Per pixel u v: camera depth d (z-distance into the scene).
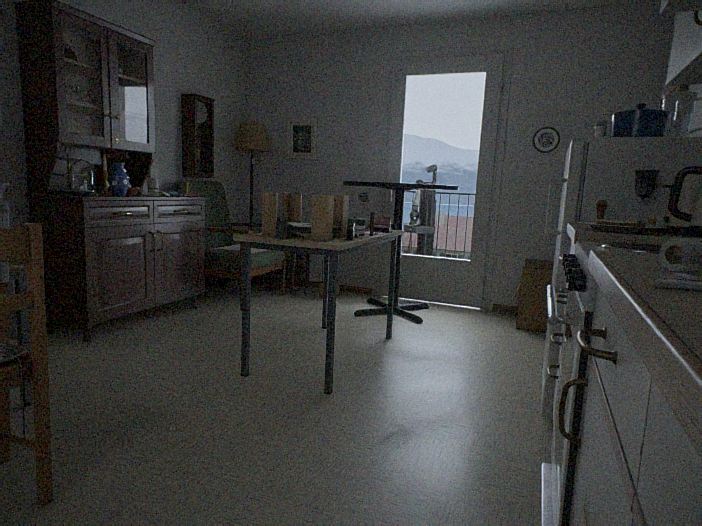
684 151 1.836
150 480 1.644
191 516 1.477
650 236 1.416
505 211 4.119
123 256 3.096
